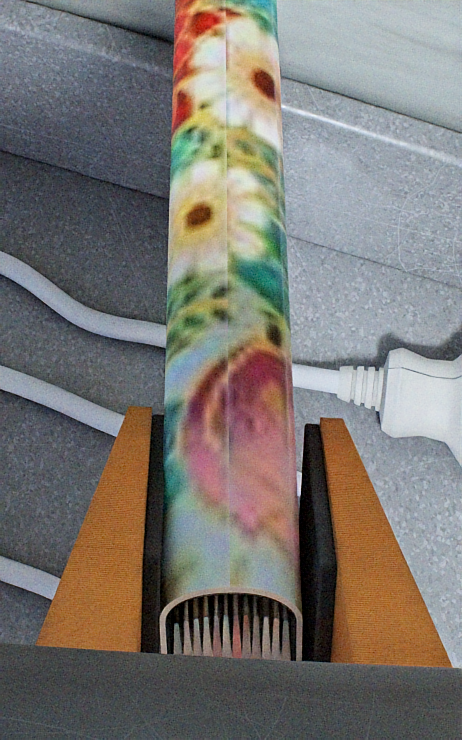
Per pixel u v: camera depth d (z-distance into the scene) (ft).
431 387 1.878
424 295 2.034
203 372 0.665
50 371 1.898
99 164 1.993
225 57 0.794
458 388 1.870
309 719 0.273
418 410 1.878
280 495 0.630
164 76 1.860
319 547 0.606
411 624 0.554
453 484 1.931
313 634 0.611
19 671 0.281
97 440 1.872
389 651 0.539
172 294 0.704
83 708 0.272
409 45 1.823
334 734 0.269
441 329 2.018
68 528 1.821
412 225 1.972
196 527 0.616
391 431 1.894
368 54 1.845
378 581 0.577
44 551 1.805
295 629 0.610
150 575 0.594
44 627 0.537
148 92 1.884
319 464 0.660
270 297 0.696
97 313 1.917
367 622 0.553
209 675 0.287
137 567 0.575
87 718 0.269
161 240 1.998
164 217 2.013
